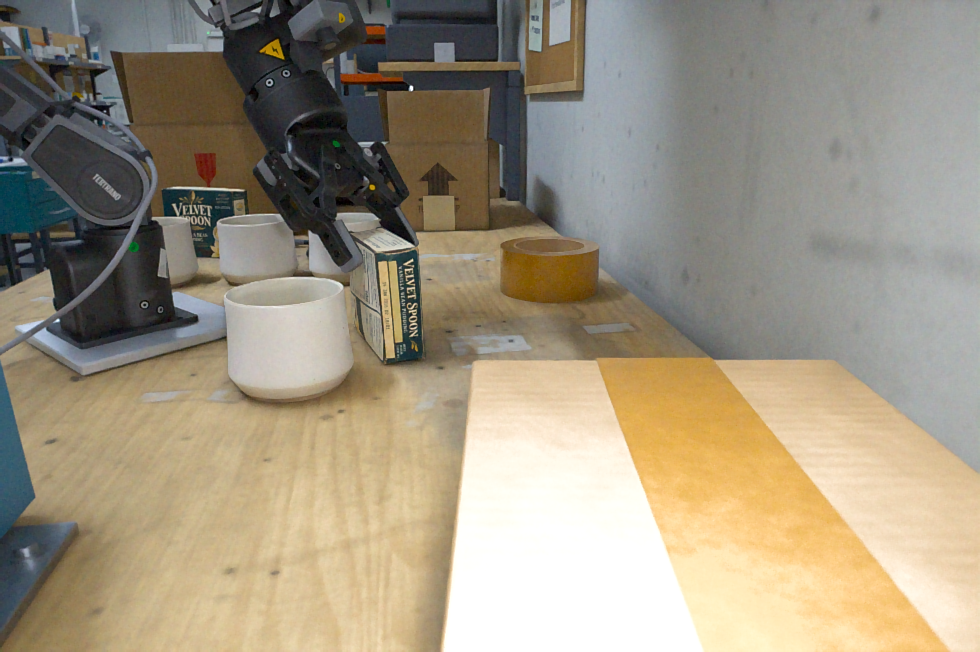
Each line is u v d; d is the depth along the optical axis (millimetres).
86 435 427
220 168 1009
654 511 181
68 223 4442
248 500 355
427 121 1041
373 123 3976
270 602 282
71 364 529
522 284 704
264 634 265
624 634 139
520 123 1456
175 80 962
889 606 145
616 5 792
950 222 320
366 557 310
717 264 567
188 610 277
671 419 233
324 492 362
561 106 1084
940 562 159
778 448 213
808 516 178
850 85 388
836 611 144
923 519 176
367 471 383
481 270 837
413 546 317
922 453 209
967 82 306
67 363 535
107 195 545
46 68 4947
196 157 1000
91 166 535
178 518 340
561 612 146
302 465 390
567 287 697
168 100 970
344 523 335
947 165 320
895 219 357
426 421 442
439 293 738
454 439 418
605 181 869
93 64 5351
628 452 212
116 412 459
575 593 151
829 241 415
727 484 193
